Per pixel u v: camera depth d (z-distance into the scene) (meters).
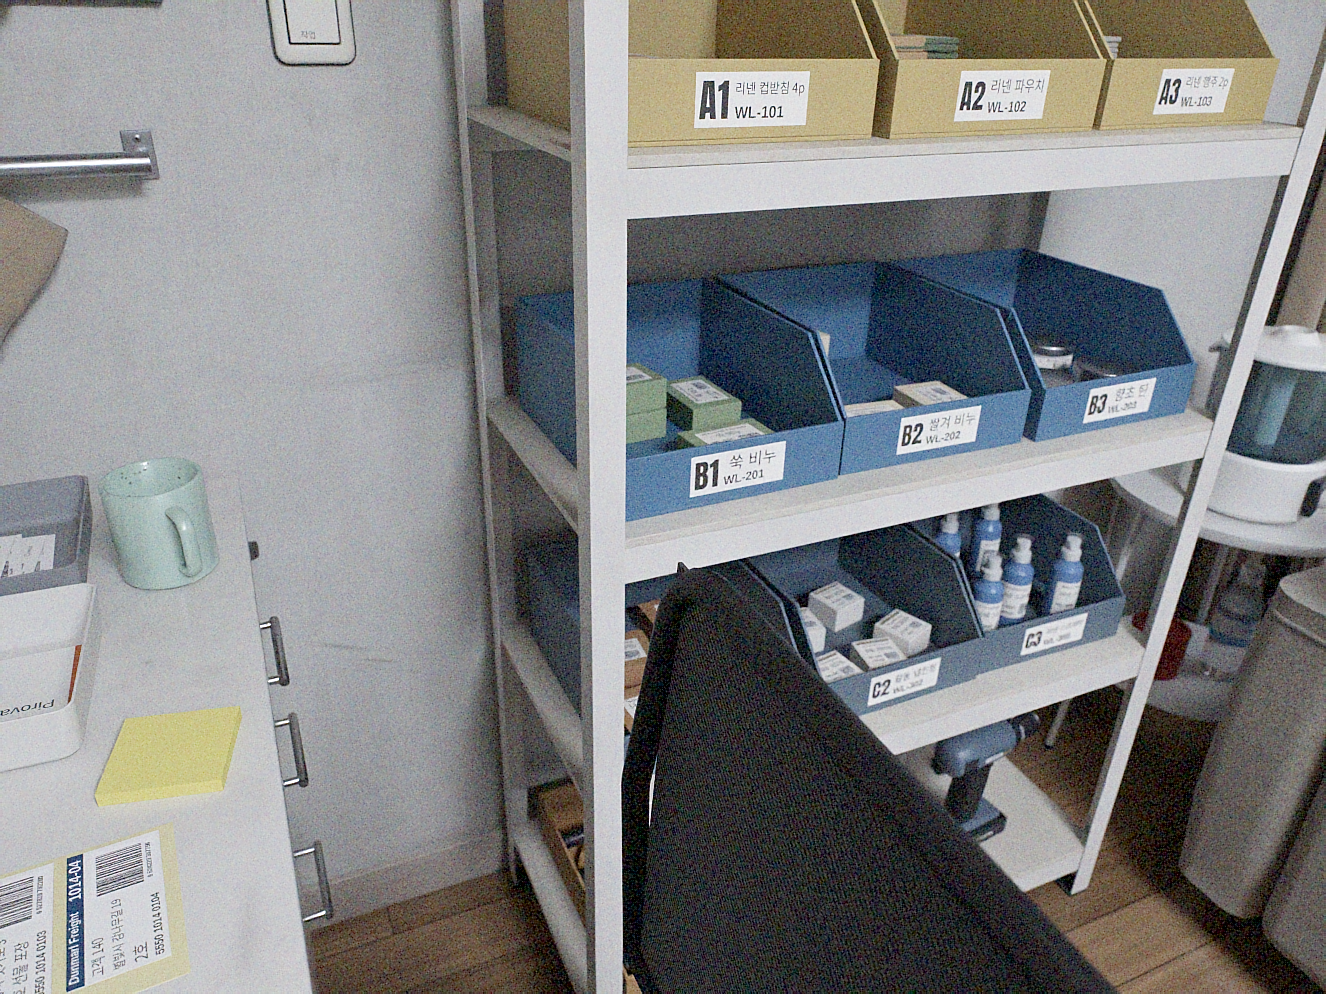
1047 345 1.214
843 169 0.781
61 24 0.852
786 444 0.920
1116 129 0.926
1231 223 1.573
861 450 0.971
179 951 0.533
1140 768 1.731
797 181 0.768
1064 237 1.438
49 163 0.838
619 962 1.092
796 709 0.484
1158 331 1.156
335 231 1.017
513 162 1.062
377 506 1.169
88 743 0.679
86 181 0.909
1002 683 1.198
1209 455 1.143
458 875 1.467
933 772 1.569
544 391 1.022
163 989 0.514
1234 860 1.307
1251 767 1.250
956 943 0.402
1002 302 1.351
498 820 1.469
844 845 0.472
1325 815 1.172
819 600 1.288
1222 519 1.441
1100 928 1.428
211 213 0.963
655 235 1.168
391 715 1.307
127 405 1.006
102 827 0.611
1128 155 0.898
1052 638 1.240
